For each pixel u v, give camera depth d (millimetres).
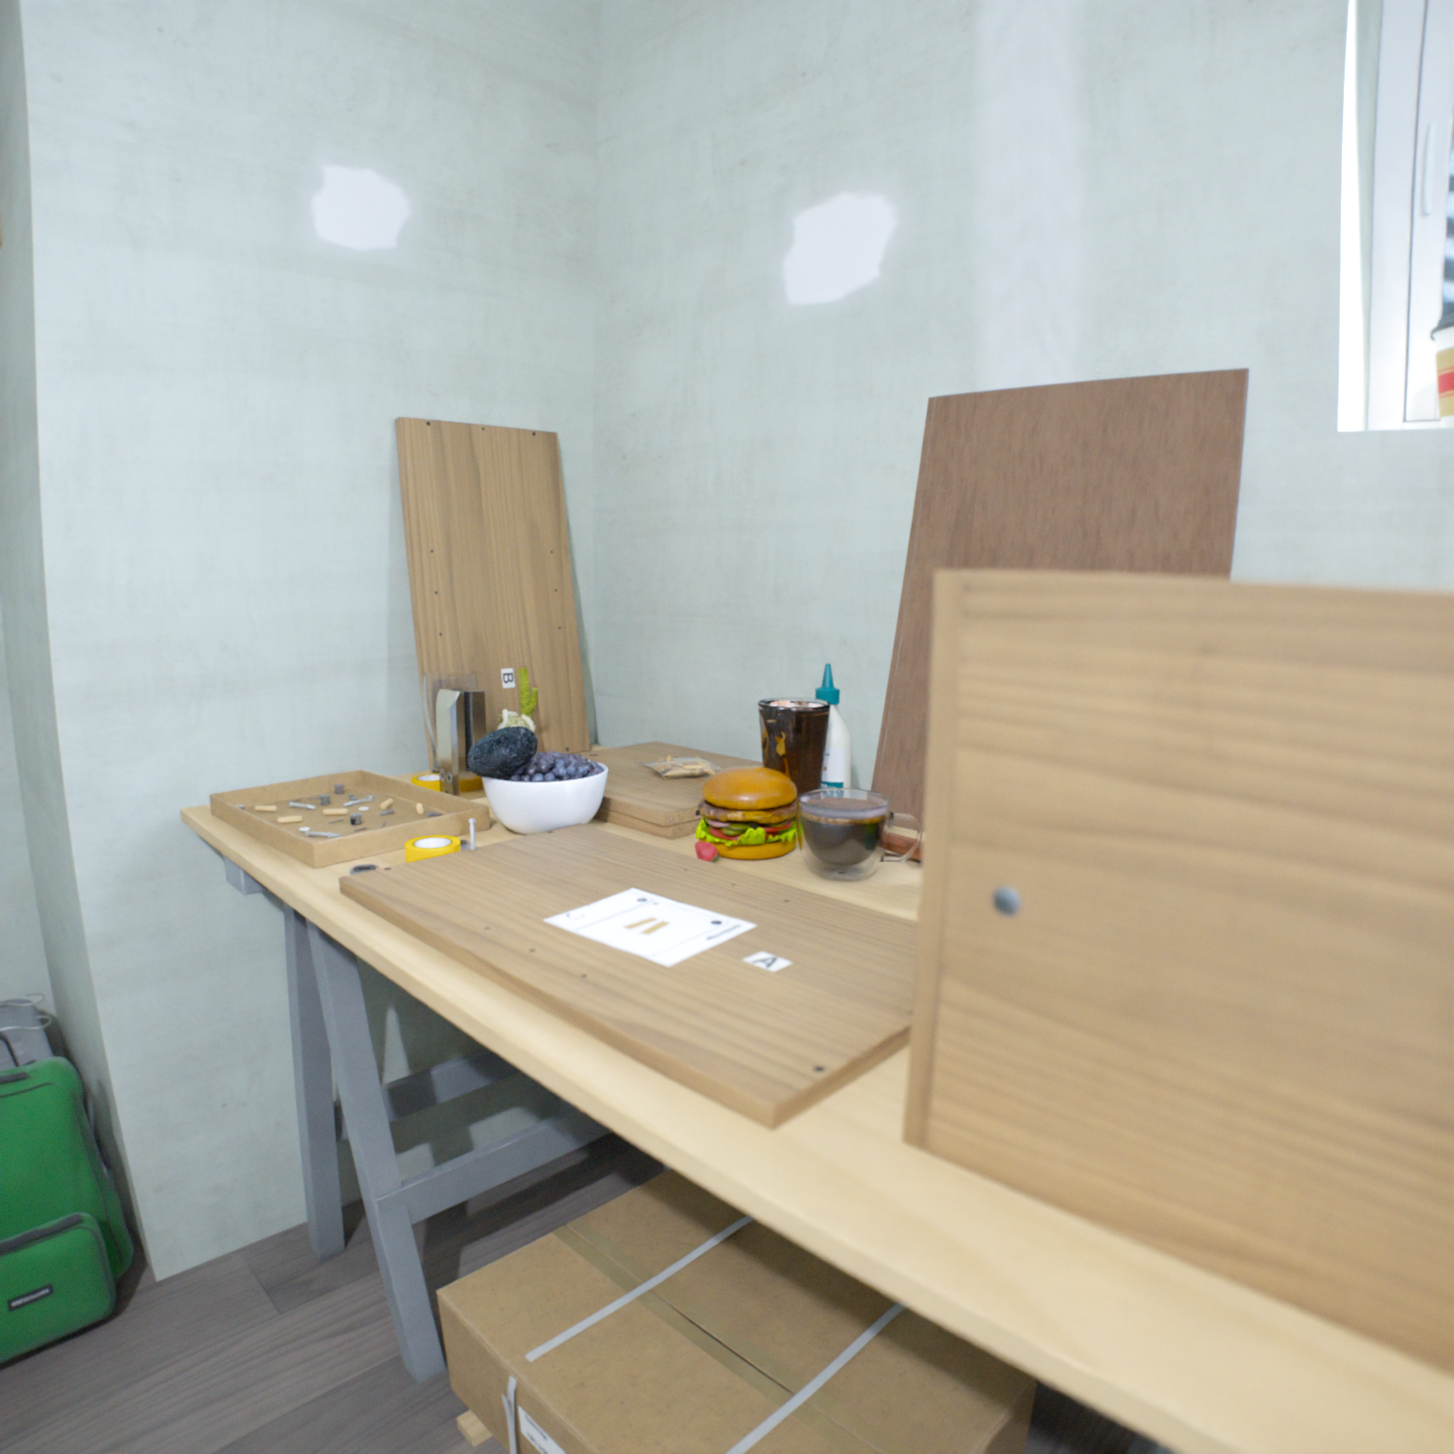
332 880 906
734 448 1414
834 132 1205
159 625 1169
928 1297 375
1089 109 956
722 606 1472
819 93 1212
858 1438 851
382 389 1352
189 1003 1251
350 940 773
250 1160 1336
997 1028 436
